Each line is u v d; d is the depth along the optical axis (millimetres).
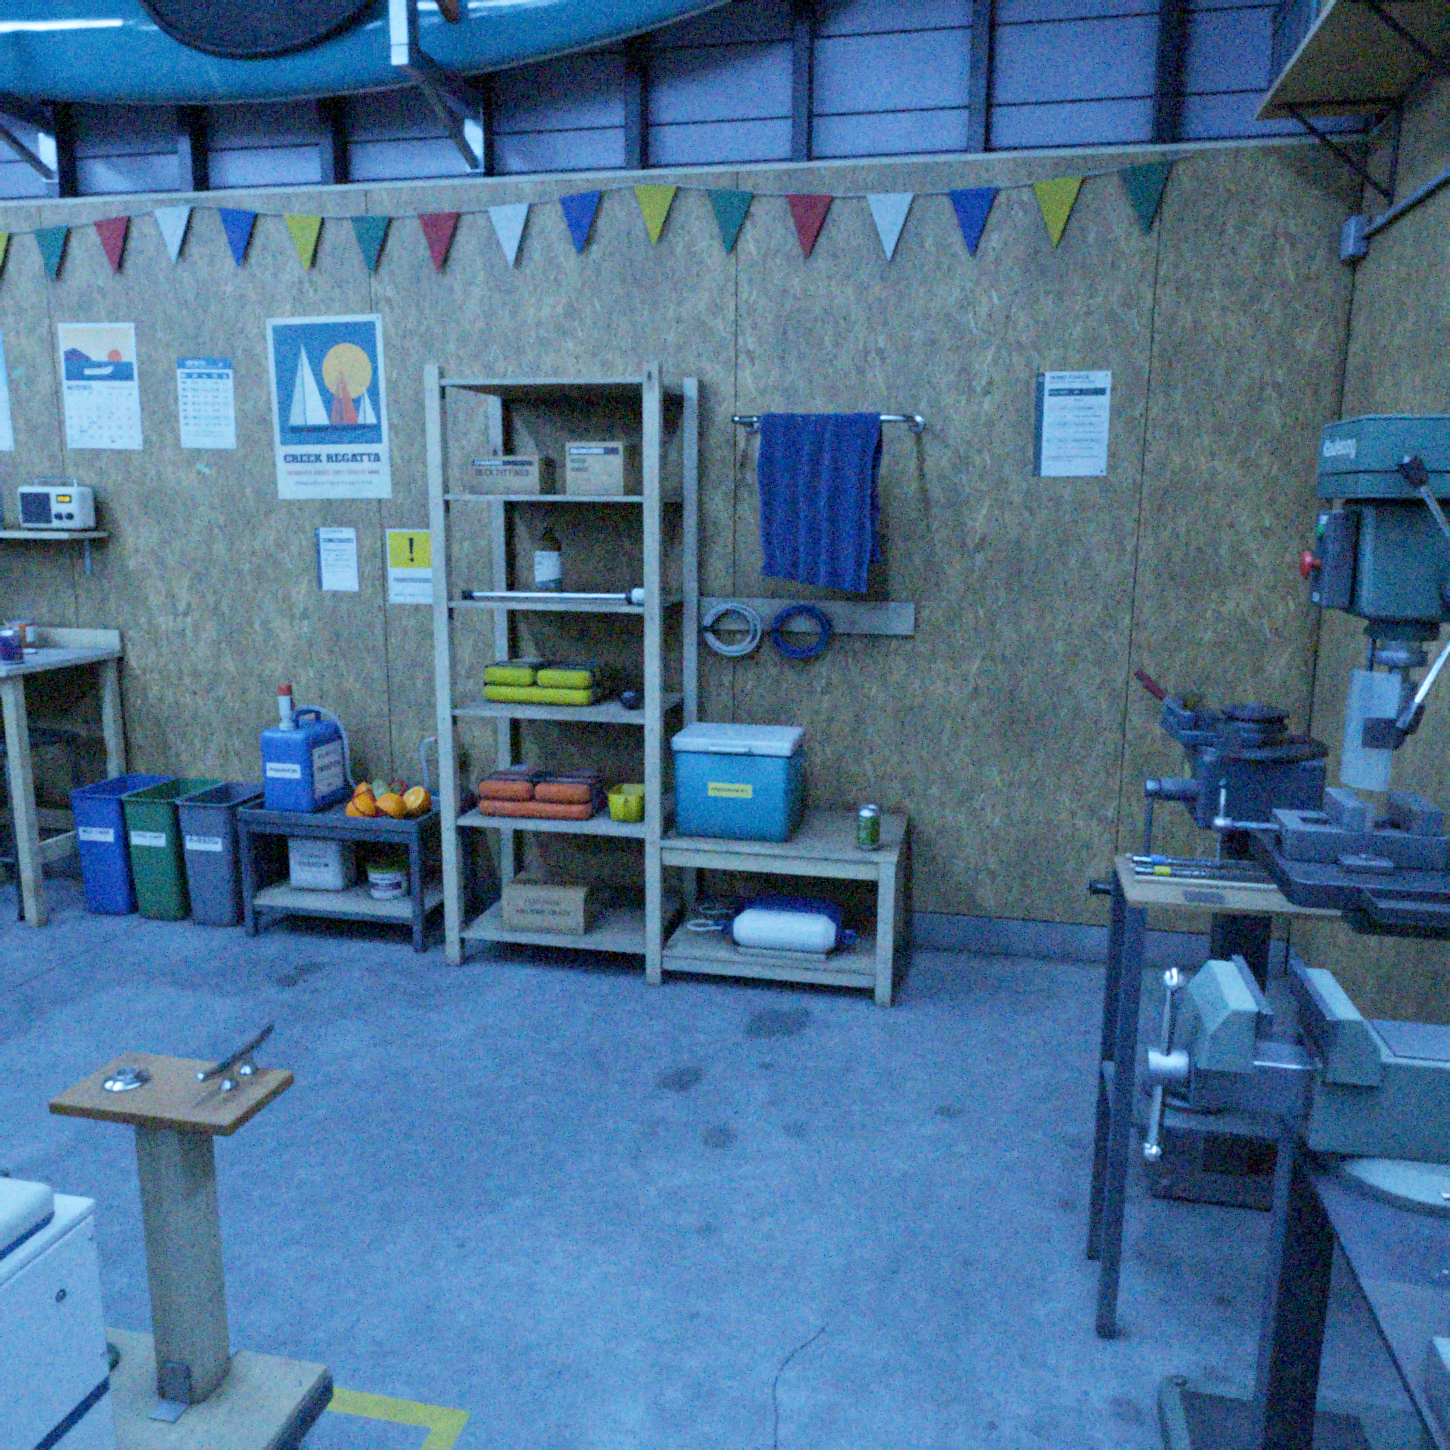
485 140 3714
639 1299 2146
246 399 4000
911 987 3536
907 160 3436
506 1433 1836
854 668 3732
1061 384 3455
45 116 3947
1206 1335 2067
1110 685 3579
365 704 4110
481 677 4002
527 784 3592
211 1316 1672
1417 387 2720
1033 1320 2101
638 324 3682
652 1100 2857
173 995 3431
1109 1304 2044
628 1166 2574
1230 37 3299
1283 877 1506
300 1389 1690
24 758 3866
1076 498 3504
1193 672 3523
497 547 3854
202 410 4038
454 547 3939
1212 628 3490
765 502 3406
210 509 4101
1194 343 3364
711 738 3432
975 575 3604
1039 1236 2341
